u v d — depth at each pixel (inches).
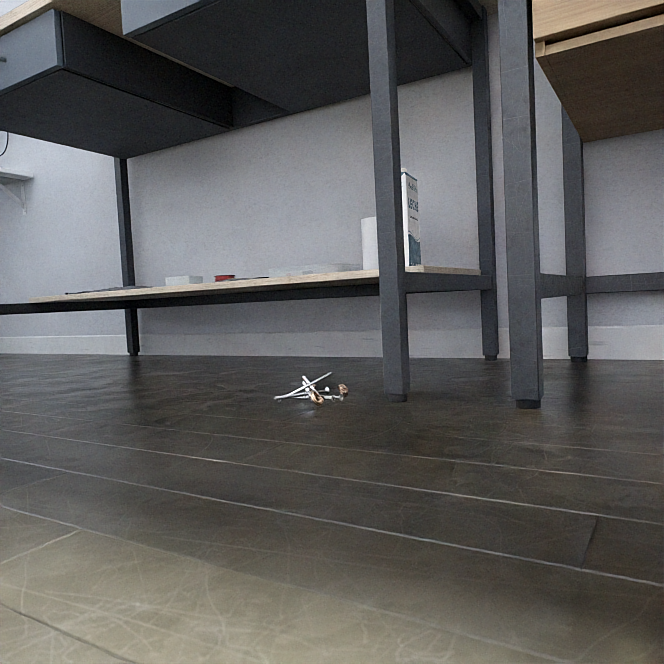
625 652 8.94
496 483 17.18
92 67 46.42
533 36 26.25
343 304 58.41
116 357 72.58
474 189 50.39
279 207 61.80
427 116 52.20
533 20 26.19
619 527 13.60
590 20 24.95
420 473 18.53
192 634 10.04
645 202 43.51
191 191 68.55
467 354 51.54
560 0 25.53
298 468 19.79
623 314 44.86
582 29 25.51
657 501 15.11
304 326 61.19
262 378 44.51
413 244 43.62
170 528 14.95
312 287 56.65
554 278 32.69
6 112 53.15
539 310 27.79
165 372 52.29
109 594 11.62
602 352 45.61
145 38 40.10
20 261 89.00
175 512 16.11
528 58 26.55
